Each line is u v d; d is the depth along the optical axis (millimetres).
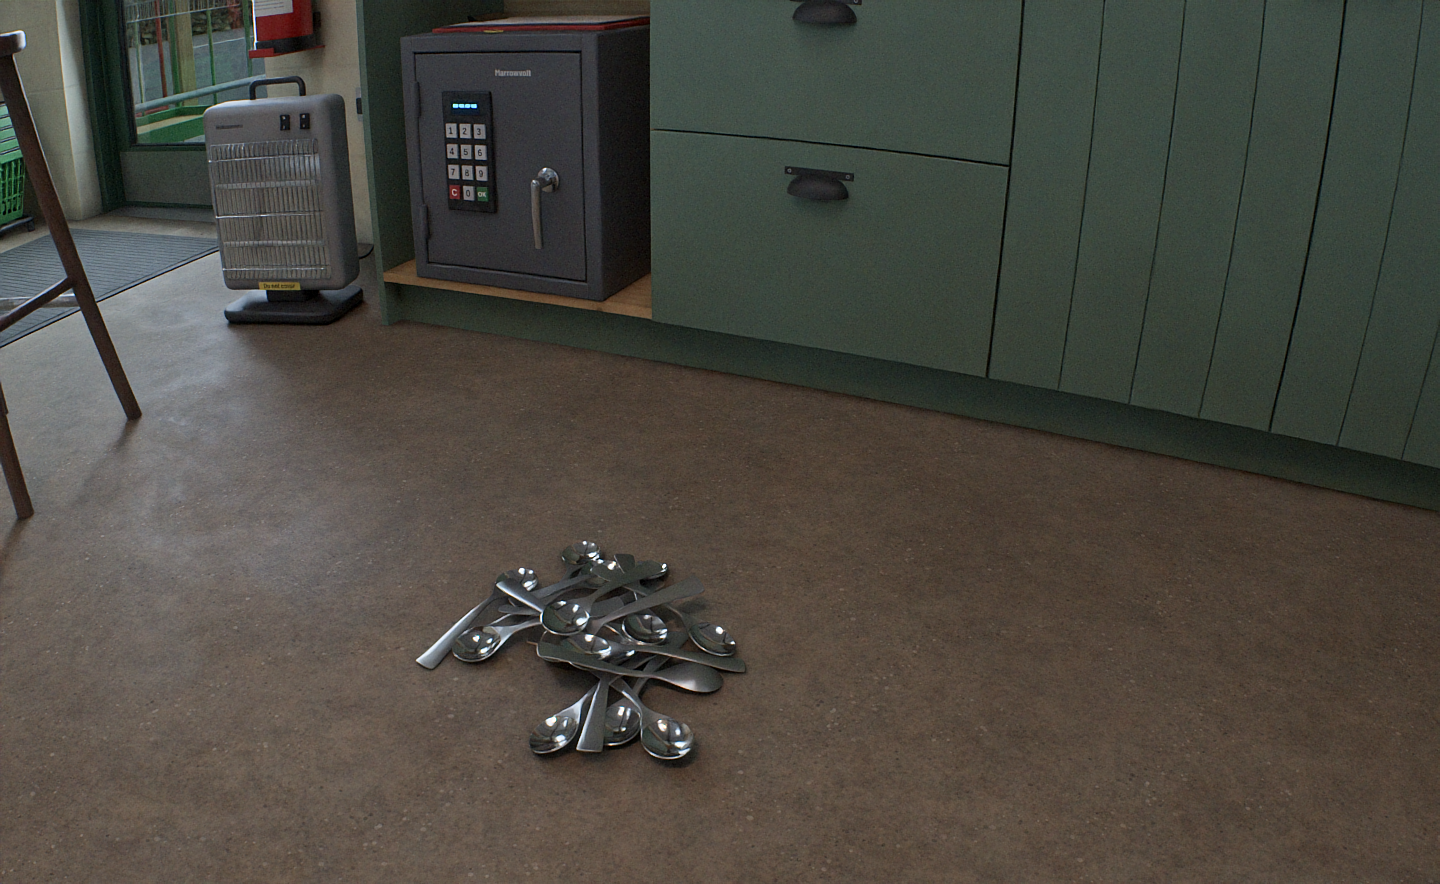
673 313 1595
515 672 987
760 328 1549
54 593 1050
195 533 1190
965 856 785
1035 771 873
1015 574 1161
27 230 2769
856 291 1464
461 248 1718
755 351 1639
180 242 2466
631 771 872
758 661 1016
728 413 1537
